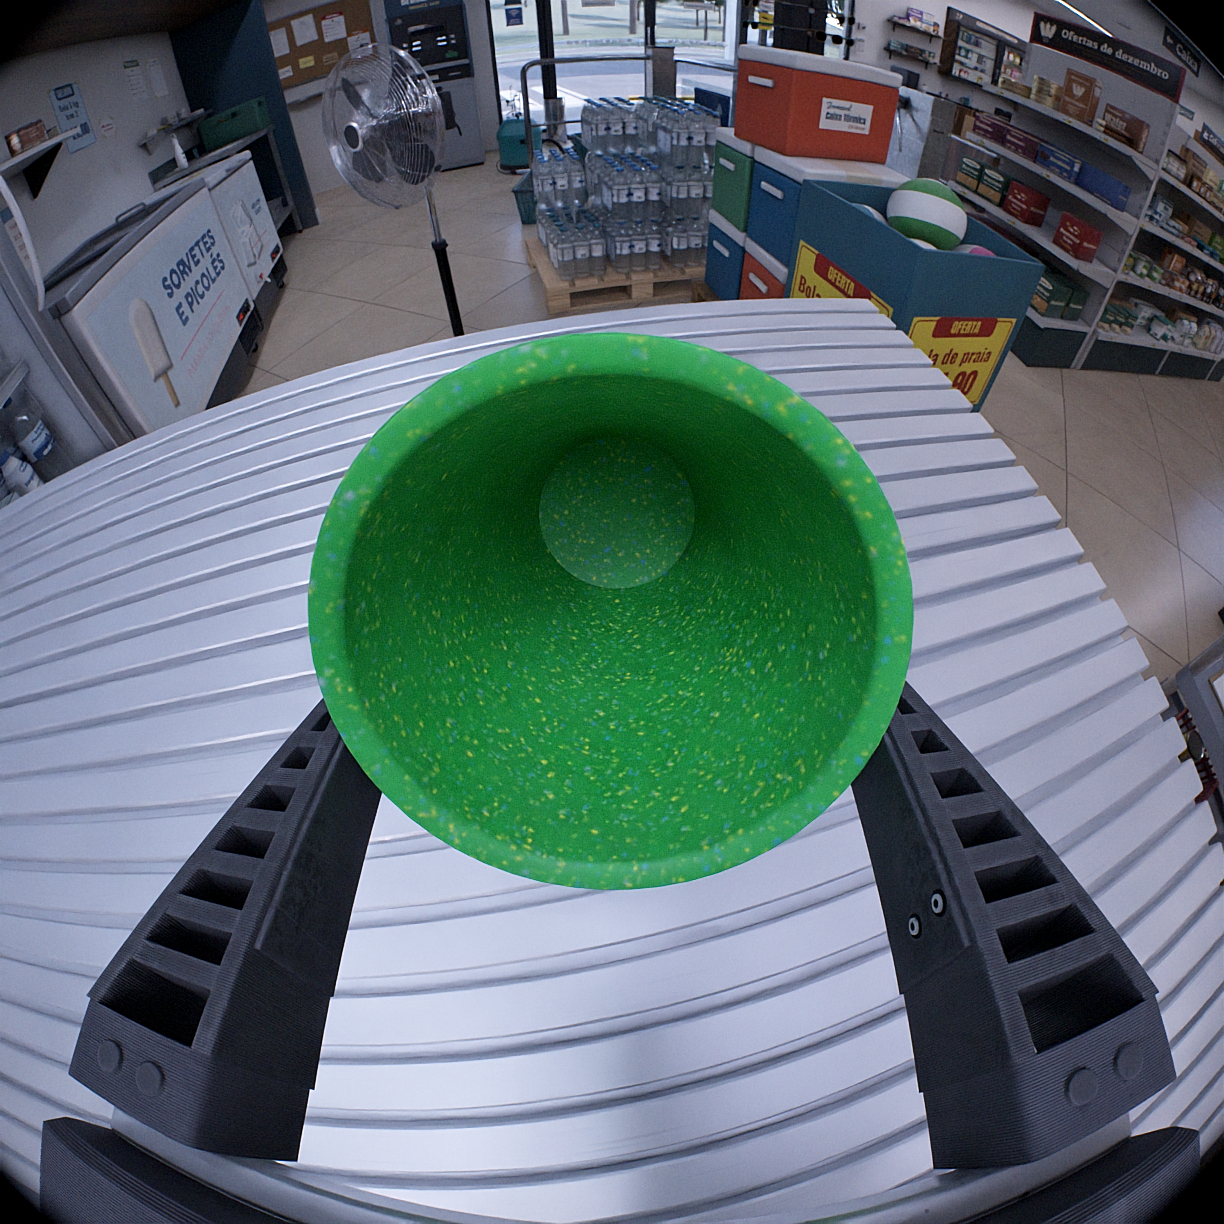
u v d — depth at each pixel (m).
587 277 1.967
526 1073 0.191
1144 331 1.835
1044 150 1.313
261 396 0.458
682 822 0.093
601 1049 0.197
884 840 0.071
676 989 0.211
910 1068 0.185
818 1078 0.182
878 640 0.071
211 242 1.539
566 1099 0.193
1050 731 0.272
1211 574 1.298
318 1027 0.059
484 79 3.367
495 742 0.104
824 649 0.087
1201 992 0.151
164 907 0.052
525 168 3.282
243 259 1.880
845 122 1.111
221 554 0.352
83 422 0.966
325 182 3.761
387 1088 0.184
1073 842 0.235
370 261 2.552
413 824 0.254
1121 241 1.344
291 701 0.290
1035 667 0.284
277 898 0.057
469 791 0.092
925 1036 0.051
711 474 0.125
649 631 0.148
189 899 0.054
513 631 0.130
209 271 1.545
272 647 0.309
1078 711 0.277
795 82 0.988
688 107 1.514
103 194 1.420
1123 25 1.387
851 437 0.390
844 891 0.239
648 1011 0.207
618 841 0.093
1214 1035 0.134
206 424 0.448
